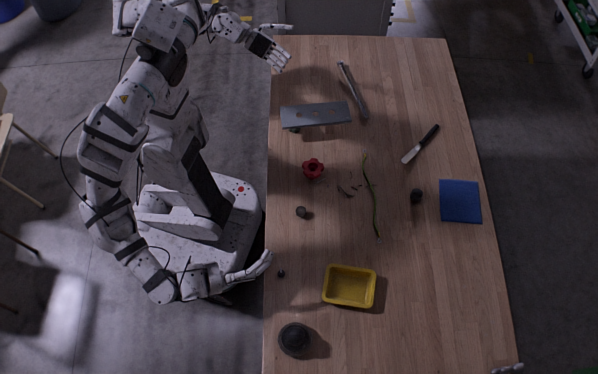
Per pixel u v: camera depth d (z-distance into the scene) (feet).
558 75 9.995
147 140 4.370
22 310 6.907
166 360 6.643
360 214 4.788
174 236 6.387
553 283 7.369
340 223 4.731
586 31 9.941
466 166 5.124
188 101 4.333
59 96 9.349
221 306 7.125
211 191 5.636
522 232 7.876
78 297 7.090
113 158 3.545
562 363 6.644
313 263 4.501
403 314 4.246
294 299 4.309
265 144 8.743
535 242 7.775
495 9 11.169
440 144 5.274
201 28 4.180
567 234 7.859
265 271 4.448
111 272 7.346
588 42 9.782
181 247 6.304
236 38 4.905
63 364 6.499
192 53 10.006
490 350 4.057
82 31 10.465
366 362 4.009
